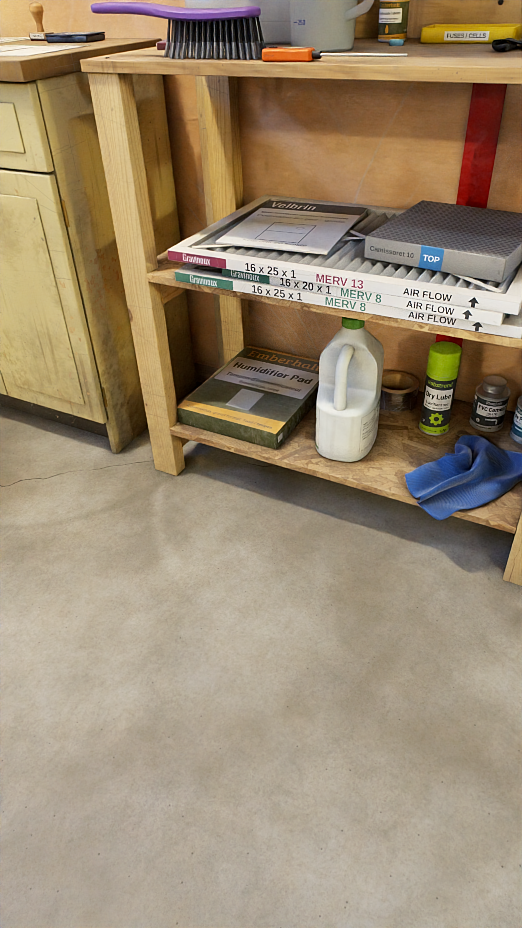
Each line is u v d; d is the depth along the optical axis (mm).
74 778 971
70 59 1173
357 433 1291
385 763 973
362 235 1203
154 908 832
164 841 896
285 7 1223
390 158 1295
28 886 857
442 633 1159
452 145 1231
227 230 1274
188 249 1175
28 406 1782
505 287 1006
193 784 958
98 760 992
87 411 1555
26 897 847
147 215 1200
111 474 1565
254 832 901
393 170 1305
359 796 936
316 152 1359
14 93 1144
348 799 933
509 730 1008
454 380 1330
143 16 1388
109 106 1082
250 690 1080
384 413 1481
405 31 1091
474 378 1480
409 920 812
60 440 1689
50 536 1397
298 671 1106
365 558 1312
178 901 837
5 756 1003
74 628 1197
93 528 1413
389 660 1117
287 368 1574
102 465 1595
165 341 1359
